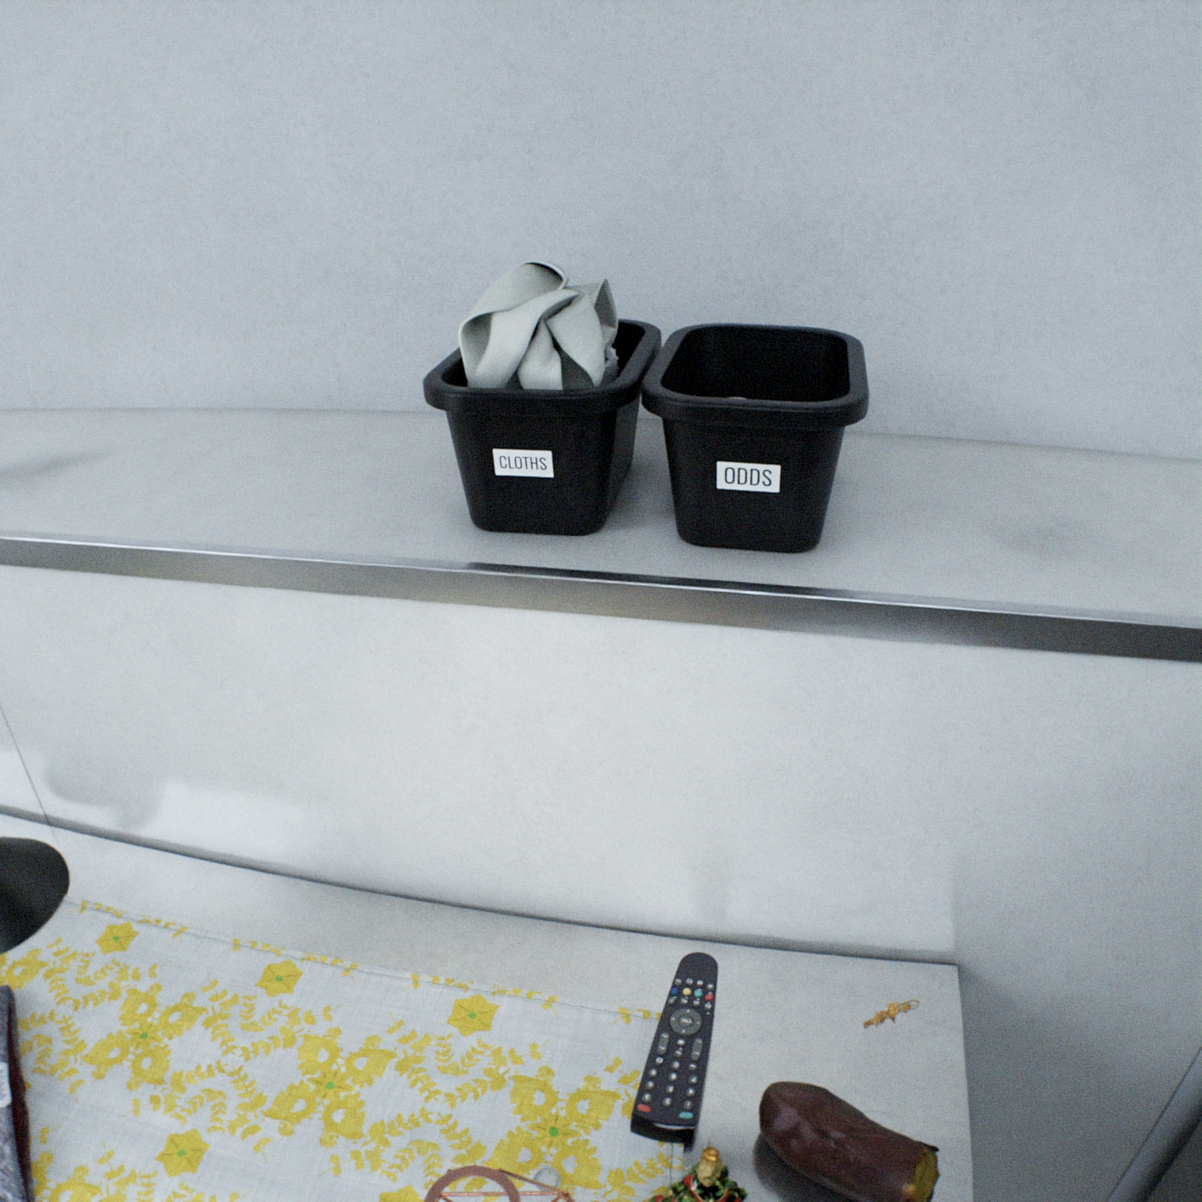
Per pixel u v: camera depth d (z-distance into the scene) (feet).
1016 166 2.720
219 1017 2.620
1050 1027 2.853
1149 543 2.473
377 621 2.571
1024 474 2.896
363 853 3.035
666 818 2.706
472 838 2.897
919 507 2.689
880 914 2.736
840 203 2.889
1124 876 2.507
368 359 3.454
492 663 2.562
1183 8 2.380
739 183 2.921
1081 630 2.157
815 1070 2.468
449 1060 2.520
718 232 3.009
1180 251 2.723
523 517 2.544
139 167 3.242
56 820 3.341
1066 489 2.794
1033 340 2.964
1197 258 2.720
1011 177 2.739
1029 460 2.998
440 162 3.060
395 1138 2.302
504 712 2.634
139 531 2.681
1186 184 2.623
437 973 2.794
